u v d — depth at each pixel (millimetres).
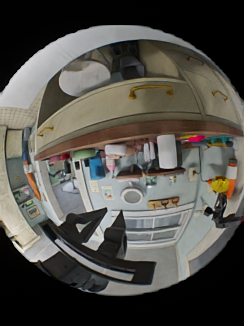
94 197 757
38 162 970
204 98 105
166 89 137
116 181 676
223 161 223
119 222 84
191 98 122
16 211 379
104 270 355
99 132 171
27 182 1073
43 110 288
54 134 233
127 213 682
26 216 702
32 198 1024
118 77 537
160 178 590
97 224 106
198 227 338
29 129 932
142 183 628
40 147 271
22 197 810
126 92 162
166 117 152
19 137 757
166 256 451
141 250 705
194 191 523
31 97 85
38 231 709
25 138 930
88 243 877
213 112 104
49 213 1231
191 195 534
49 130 240
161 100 147
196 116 129
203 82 83
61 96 402
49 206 1129
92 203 778
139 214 656
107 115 181
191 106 127
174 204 567
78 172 735
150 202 615
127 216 688
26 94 61
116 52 256
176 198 558
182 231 566
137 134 154
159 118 156
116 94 168
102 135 170
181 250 386
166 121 137
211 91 81
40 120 284
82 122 199
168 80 128
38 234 625
